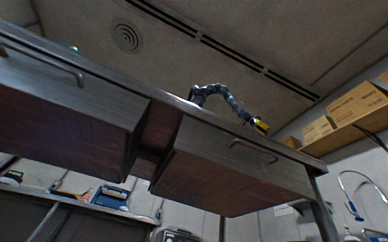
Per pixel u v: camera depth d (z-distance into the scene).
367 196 1.887
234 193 0.527
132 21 2.464
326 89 2.772
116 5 2.348
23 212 2.012
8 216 1.955
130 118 0.368
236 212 0.672
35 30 2.721
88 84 0.377
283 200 0.506
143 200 2.578
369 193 1.882
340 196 2.107
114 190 2.131
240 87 3.003
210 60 2.715
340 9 2.017
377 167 1.905
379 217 1.754
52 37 2.883
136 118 0.375
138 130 0.457
